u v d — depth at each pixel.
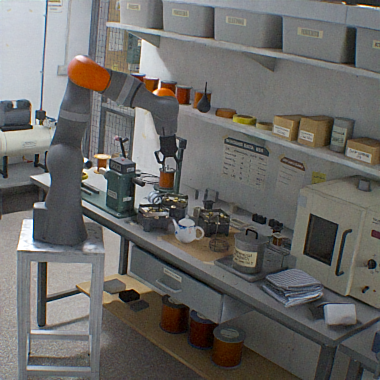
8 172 5.367
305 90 2.835
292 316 2.173
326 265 2.358
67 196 2.839
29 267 3.173
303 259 2.436
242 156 3.170
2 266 4.319
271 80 2.970
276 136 2.741
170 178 3.336
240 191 3.212
